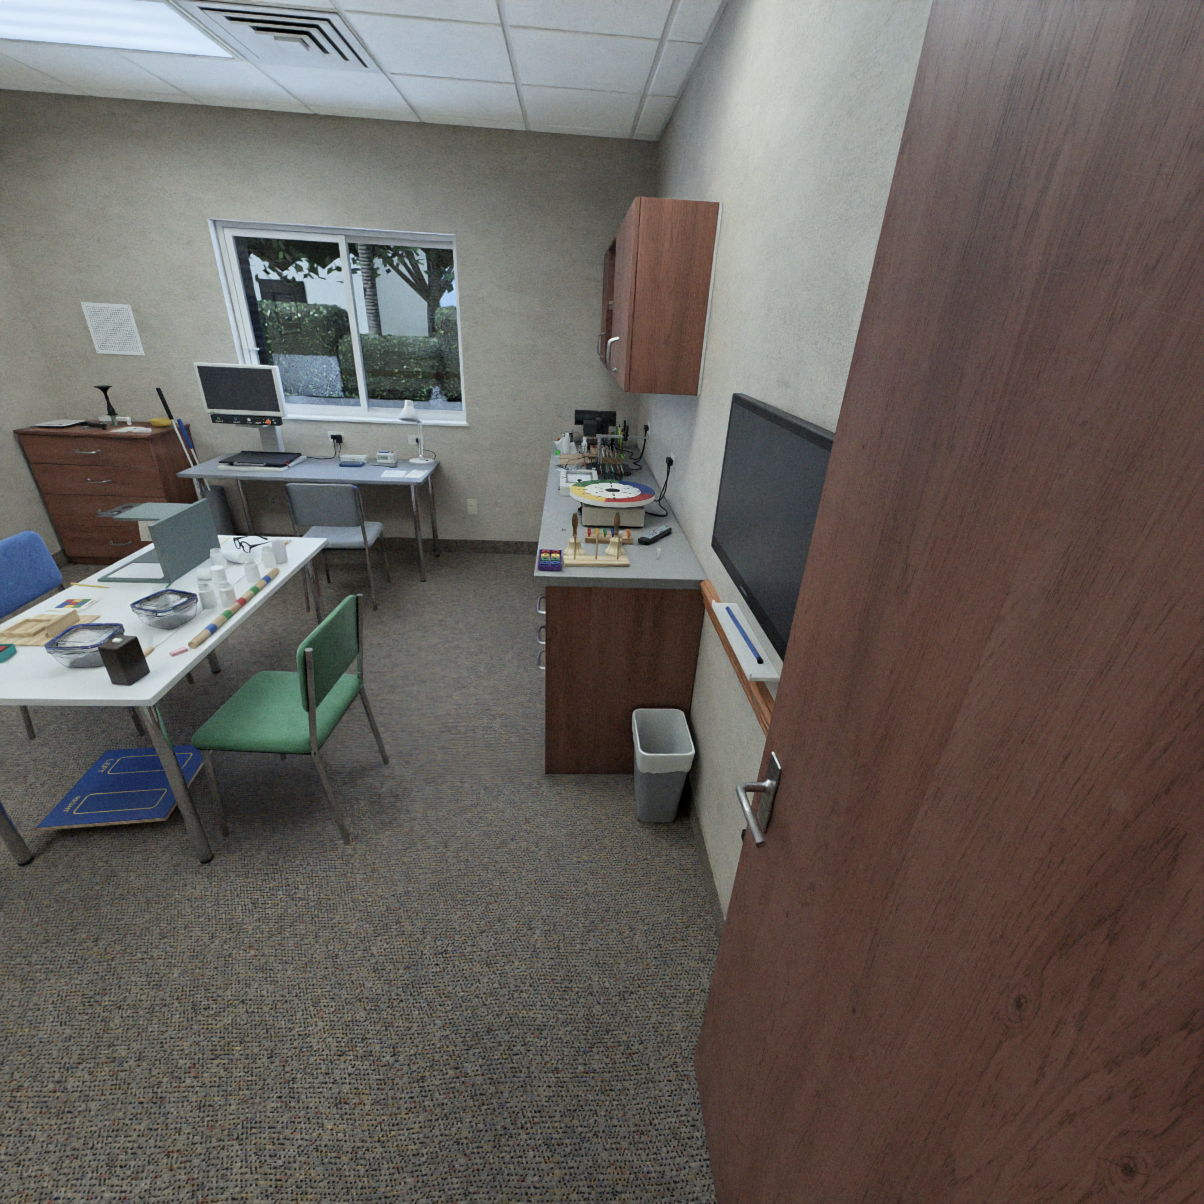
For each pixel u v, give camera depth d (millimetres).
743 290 1699
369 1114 1359
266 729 1880
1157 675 343
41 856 1933
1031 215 444
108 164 3359
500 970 1673
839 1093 718
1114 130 377
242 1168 1263
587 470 3167
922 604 570
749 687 1471
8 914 1748
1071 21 412
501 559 4483
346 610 1960
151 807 2056
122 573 2239
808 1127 804
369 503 4357
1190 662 325
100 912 1769
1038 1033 423
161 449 3756
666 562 2156
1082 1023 388
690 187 2493
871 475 671
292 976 1629
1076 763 396
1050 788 417
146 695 1587
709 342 2100
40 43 2529
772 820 963
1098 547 383
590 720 2285
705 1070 1362
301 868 1942
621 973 1683
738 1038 1120
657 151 3474
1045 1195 414
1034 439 437
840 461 747
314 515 3308
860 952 674
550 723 2281
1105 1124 370
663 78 2552
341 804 2200
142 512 2227
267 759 2396
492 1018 1558
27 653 1740
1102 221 385
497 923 1802
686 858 2057
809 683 828
